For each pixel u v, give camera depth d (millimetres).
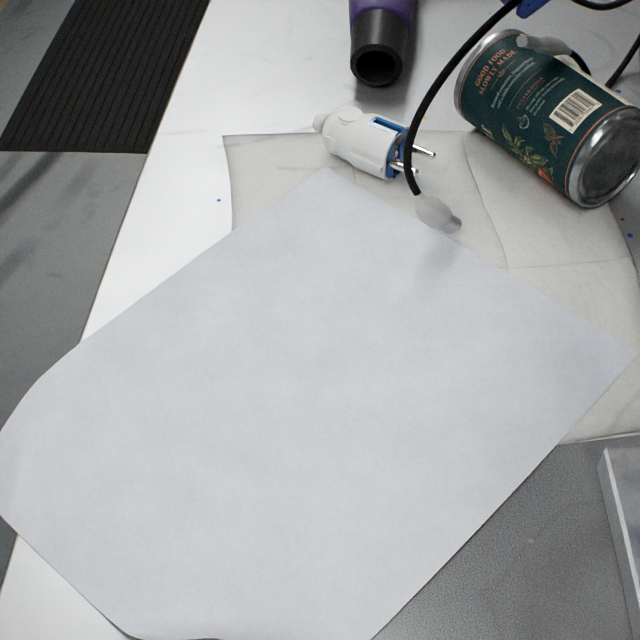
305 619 432
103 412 499
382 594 440
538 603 438
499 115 583
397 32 649
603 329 534
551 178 576
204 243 572
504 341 528
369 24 648
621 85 674
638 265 565
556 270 560
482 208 591
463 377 513
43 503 466
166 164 615
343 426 494
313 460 482
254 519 463
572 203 595
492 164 616
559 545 455
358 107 651
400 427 494
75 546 452
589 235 578
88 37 2290
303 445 487
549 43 557
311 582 443
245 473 478
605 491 463
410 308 541
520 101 570
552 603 437
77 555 450
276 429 493
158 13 2350
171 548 453
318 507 467
